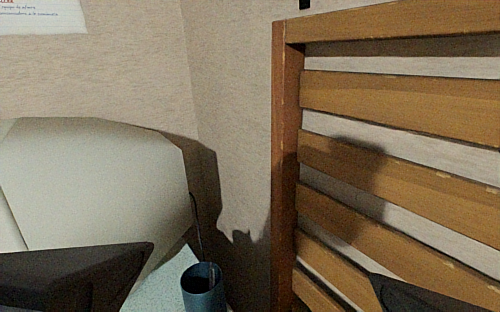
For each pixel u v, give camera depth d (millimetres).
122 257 84
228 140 770
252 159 682
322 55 421
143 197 525
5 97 662
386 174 349
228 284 1095
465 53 272
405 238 348
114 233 493
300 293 562
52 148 438
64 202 429
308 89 434
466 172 297
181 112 909
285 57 424
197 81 852
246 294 952
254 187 710
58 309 56
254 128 638
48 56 686
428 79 289
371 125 380
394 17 274
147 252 105
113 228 490
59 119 641
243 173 743
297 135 481
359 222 400
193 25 777
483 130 257
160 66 835
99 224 472
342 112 388
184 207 623
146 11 777
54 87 708
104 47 745
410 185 326
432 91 287
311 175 511
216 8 649
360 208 432
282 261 550
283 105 447
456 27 234
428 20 250
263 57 544
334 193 472
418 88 298
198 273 540
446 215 298
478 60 265
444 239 334
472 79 259
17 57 655
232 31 616
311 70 425
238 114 686
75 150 437
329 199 445
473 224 279
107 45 747
